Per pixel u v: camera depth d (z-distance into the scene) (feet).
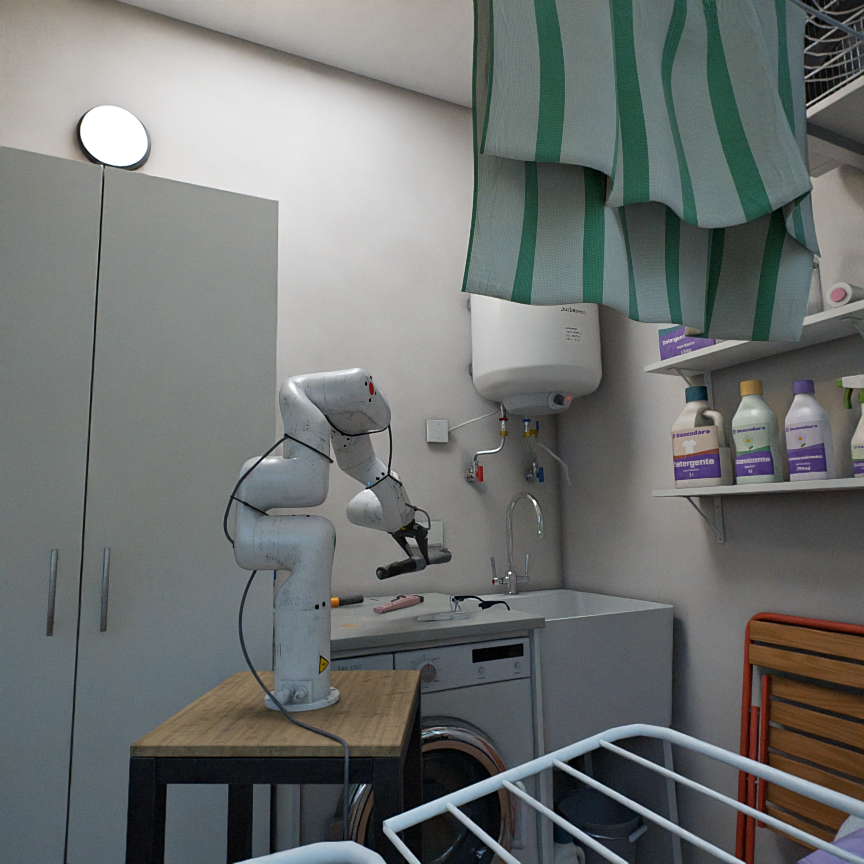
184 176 6.433
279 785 4.607
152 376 4.623
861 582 4.661
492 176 1.471
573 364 6.404
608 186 1.565
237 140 6.729
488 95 1.389
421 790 3.935
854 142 4.432
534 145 1.429
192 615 4.529
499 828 4.808
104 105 6.183
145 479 4.512
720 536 5.765
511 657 5.177
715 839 5.697
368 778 2.779
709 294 2.012
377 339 7.140
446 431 7.317
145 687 4.339
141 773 2.827
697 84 1.849
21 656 4.057
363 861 1.411
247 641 4.668
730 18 1.864
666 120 1.688
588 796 6.717
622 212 1.754
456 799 1.546
